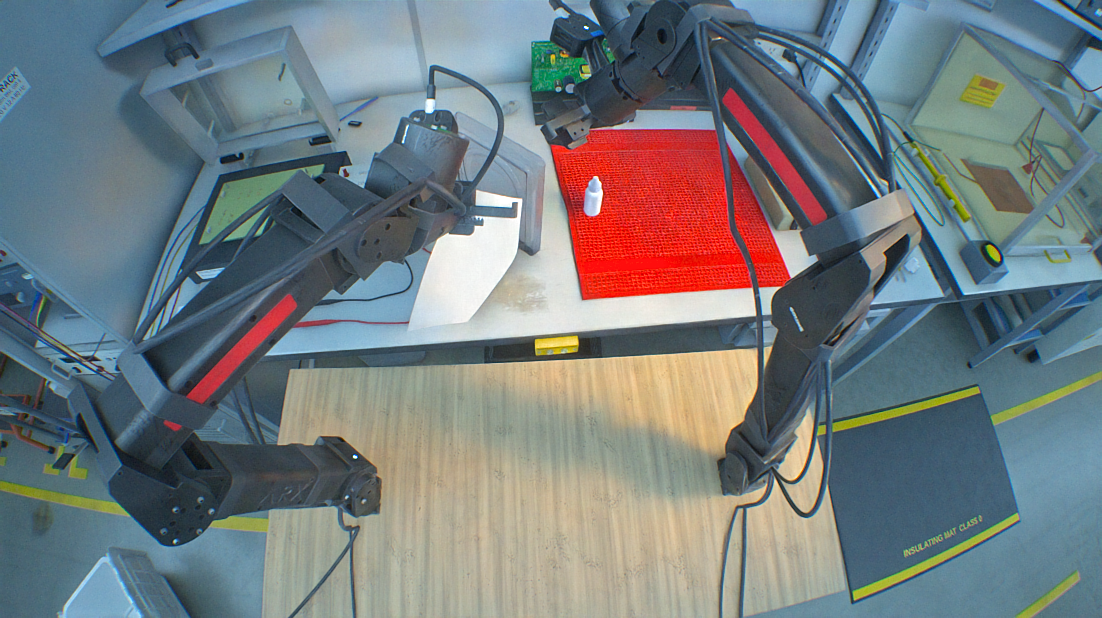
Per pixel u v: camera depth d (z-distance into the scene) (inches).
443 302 26.63
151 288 32.59
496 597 21.03
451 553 22.19
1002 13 31.86
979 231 35.01
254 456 14.34
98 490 55.18
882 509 53.48
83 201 25.04
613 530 22.69
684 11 11.63
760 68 11.54
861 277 10.00
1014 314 58.42
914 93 45.25
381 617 20.35
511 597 21.03
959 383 62.78
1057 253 33.34
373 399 26.60
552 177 37.16
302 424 25.75
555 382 27.04
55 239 22.36
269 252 11.13
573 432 25.50
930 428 59.00
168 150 35.50
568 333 30.04
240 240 31.68
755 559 21.41
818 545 21.44
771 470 20.65
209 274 31.67
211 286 10.49
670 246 33.25
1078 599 38.58
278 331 11.45
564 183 36.63
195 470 10.82
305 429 25.59
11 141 17.39
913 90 44.85
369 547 22.24
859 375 64.77
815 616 47.26
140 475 8.15
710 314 30.41
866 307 12.71
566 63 40.30
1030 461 53.59
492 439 25.36
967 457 55.70
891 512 53.07
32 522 50.33
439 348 30.36
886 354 66.44
